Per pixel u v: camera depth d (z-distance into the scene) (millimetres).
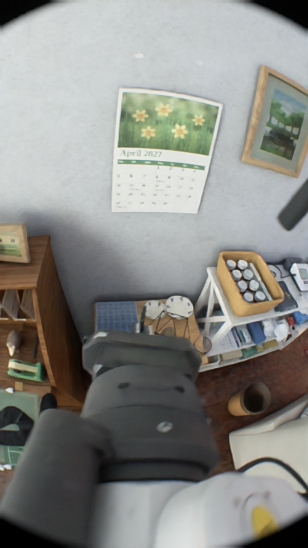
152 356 178
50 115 402
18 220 630
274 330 1188
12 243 545
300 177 653
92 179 591
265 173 641
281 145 536
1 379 542
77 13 181
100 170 574
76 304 1038
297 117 441
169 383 116
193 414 96
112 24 226
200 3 182
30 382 570
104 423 83
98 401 104
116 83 373
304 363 1439
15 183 527
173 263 929
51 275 722
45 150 480
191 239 842
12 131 397
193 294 1132
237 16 202
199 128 502
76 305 1044
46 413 71
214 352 1081
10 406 482
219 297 846
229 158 593
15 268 558
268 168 598
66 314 940
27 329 710
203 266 976
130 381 116
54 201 616
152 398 100
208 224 797
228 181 661
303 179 660
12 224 500
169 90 408
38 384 573
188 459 67
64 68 303
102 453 64
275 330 1180
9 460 339
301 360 1463
